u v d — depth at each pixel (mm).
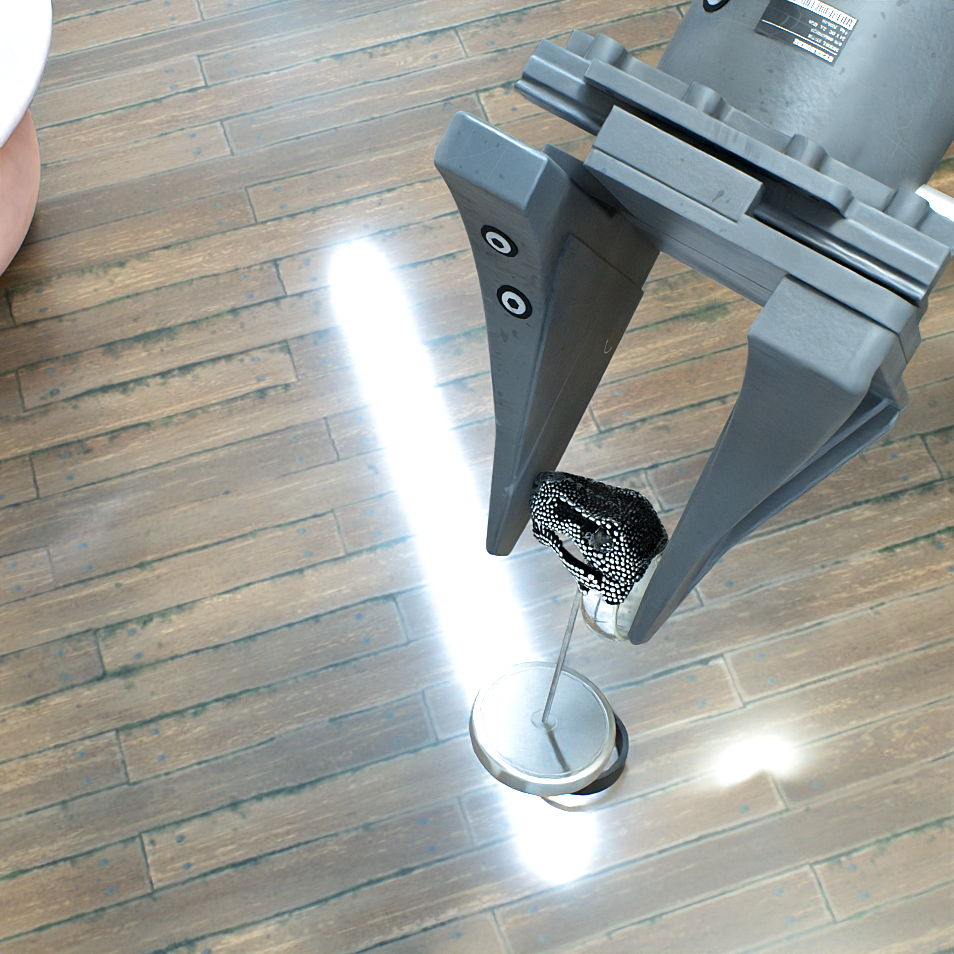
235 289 740
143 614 661
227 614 661
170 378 716
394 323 730
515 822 617
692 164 261
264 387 714
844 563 669
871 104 278
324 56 808
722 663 648
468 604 662
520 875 607
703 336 725
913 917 598
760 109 279
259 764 630
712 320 729
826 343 253
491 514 352
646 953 593
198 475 692
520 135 782
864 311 251
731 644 652
